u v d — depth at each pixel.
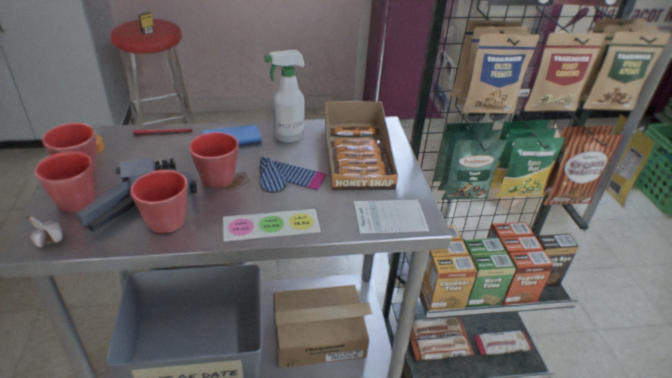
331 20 2.877
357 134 1.351
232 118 3.069
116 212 1.050
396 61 2.782
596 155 1.280
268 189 1.165
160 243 1.020
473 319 1.817
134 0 2.676
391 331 1.860
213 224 1.071
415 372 1.641
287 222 1.085
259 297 1.515
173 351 1.550
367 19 2.885
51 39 2.335
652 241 2.360
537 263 1.396
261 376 1.498
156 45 2.344
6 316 1.887
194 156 1.107
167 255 1.000
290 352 1.479
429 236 1.070
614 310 2.030
